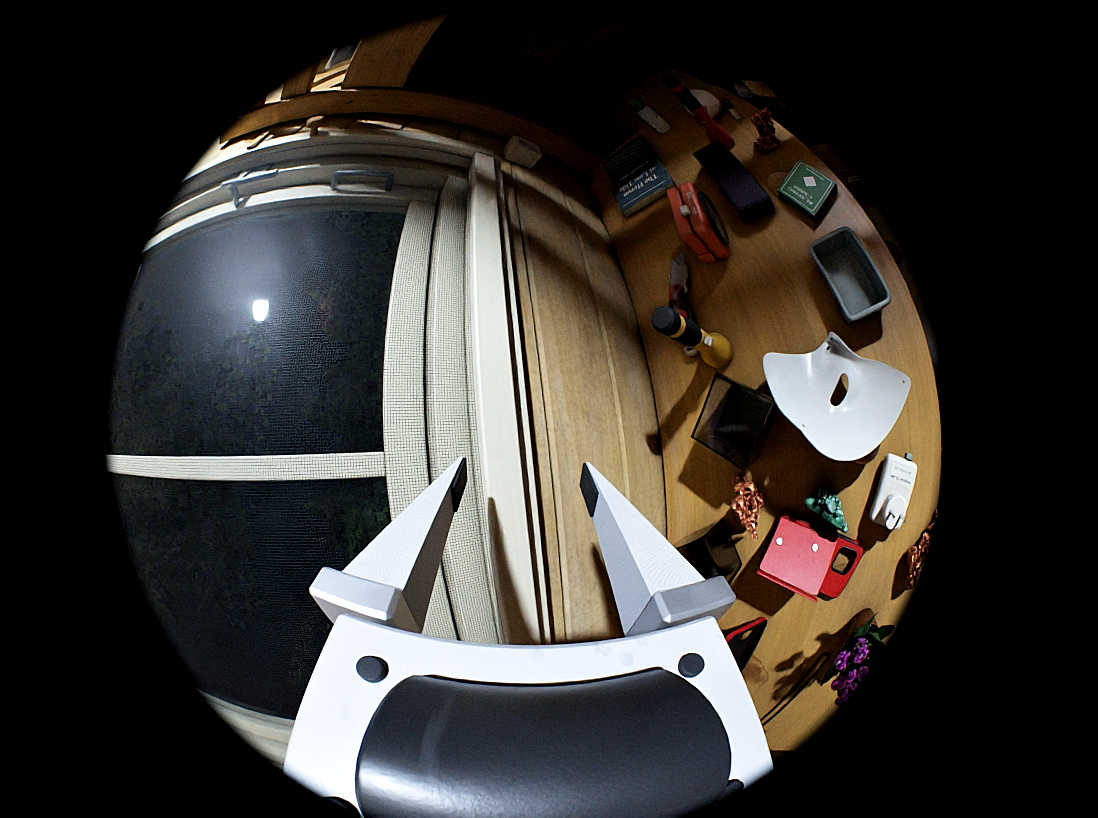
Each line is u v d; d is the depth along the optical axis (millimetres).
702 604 54
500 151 339
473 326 214
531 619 194
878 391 82
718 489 298
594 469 149
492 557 195
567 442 296
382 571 67
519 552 200
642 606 68
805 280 158
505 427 211
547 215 355
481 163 249
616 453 335
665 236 328
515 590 192
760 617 195
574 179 444
